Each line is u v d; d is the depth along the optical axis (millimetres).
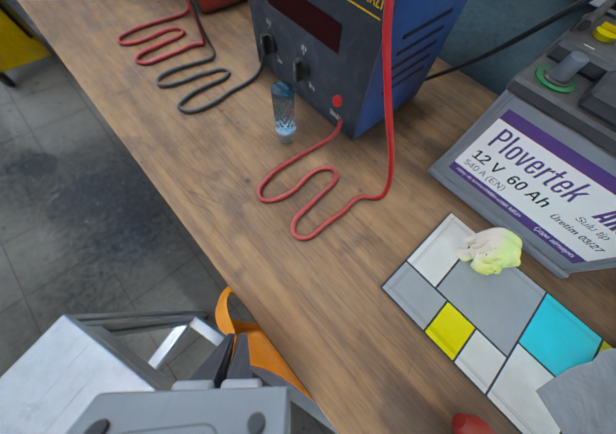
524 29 379
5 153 1224
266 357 183
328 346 257
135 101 385
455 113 424
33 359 377
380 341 263
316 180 345
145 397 79
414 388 246
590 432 237
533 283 299
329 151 369
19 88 1413
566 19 341
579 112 197
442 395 246
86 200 1146
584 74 215
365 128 370
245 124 381
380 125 399
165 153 347
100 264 1028
